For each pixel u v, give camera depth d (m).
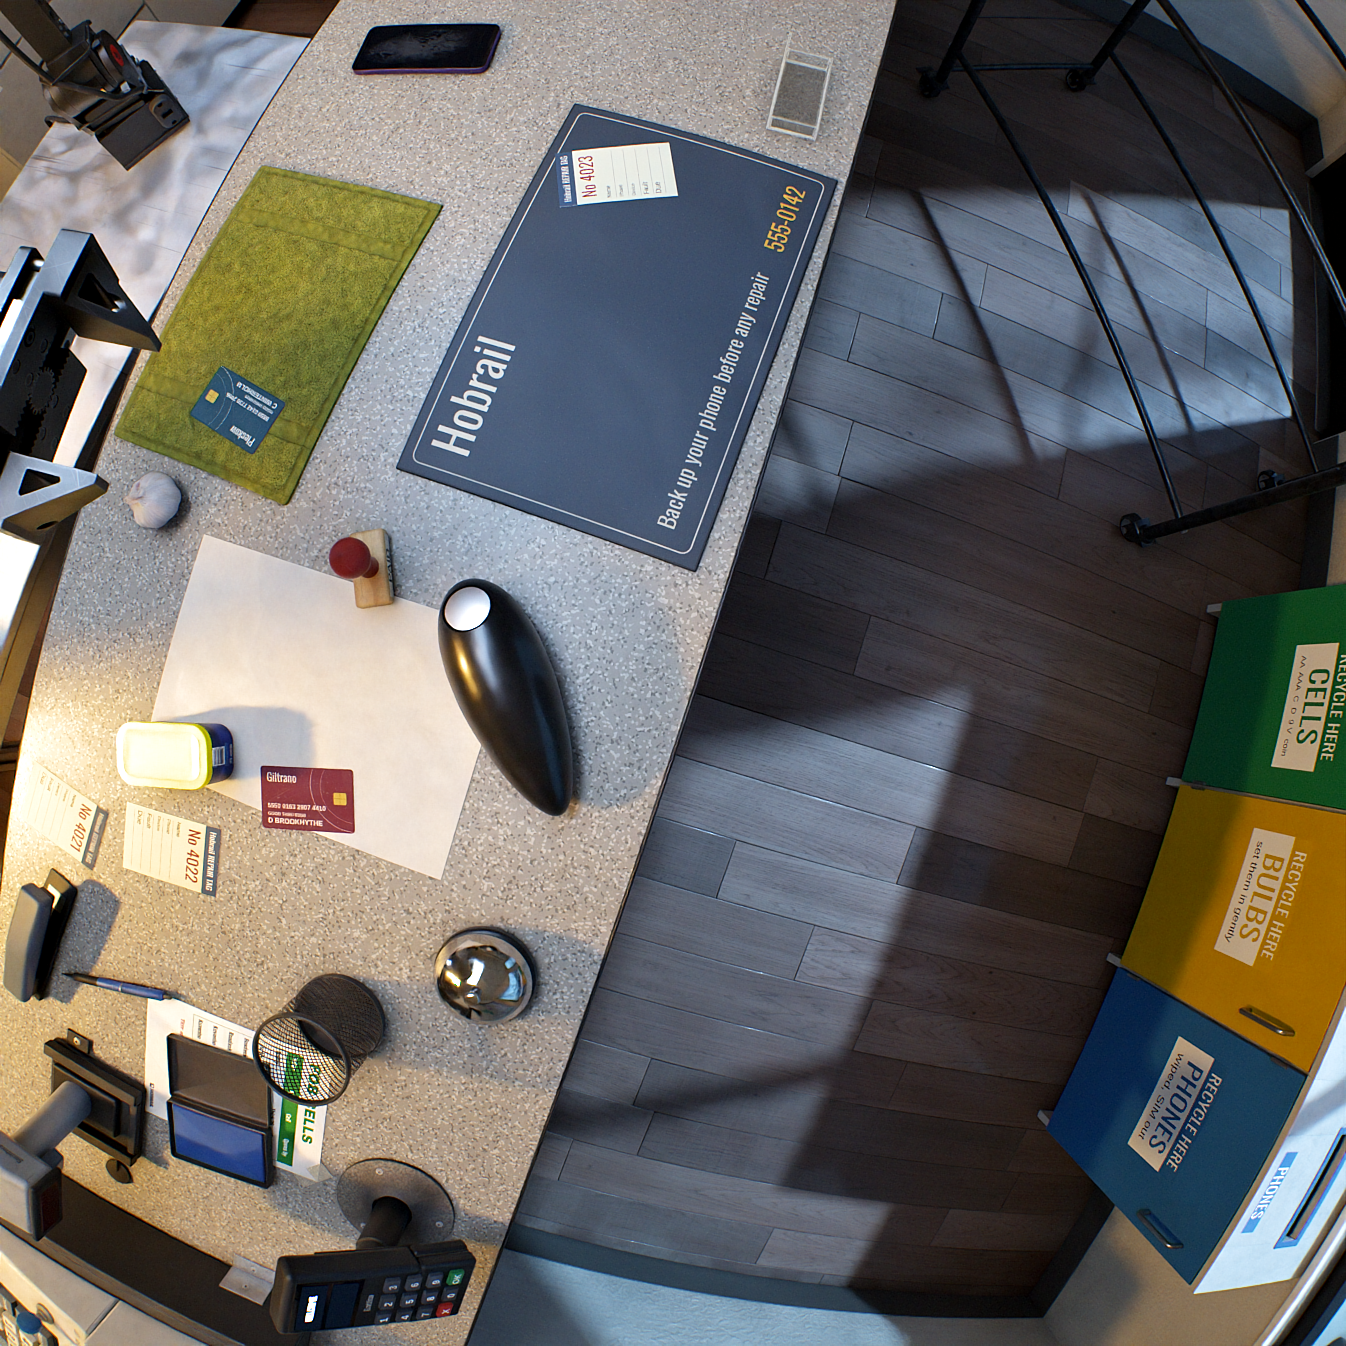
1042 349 1.576
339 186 0.643
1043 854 1.537
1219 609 1.505
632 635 0.632
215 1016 0.618
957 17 1.614
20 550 0.681
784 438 1.567
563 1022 0.621
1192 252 1.590
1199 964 1.202
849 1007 1.526
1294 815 1.088
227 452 0.634
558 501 0.633
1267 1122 0.862
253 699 0.629
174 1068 0.613
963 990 1.527
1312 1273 0.764
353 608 0.632
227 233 0.642
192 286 0.640
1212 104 1.611
